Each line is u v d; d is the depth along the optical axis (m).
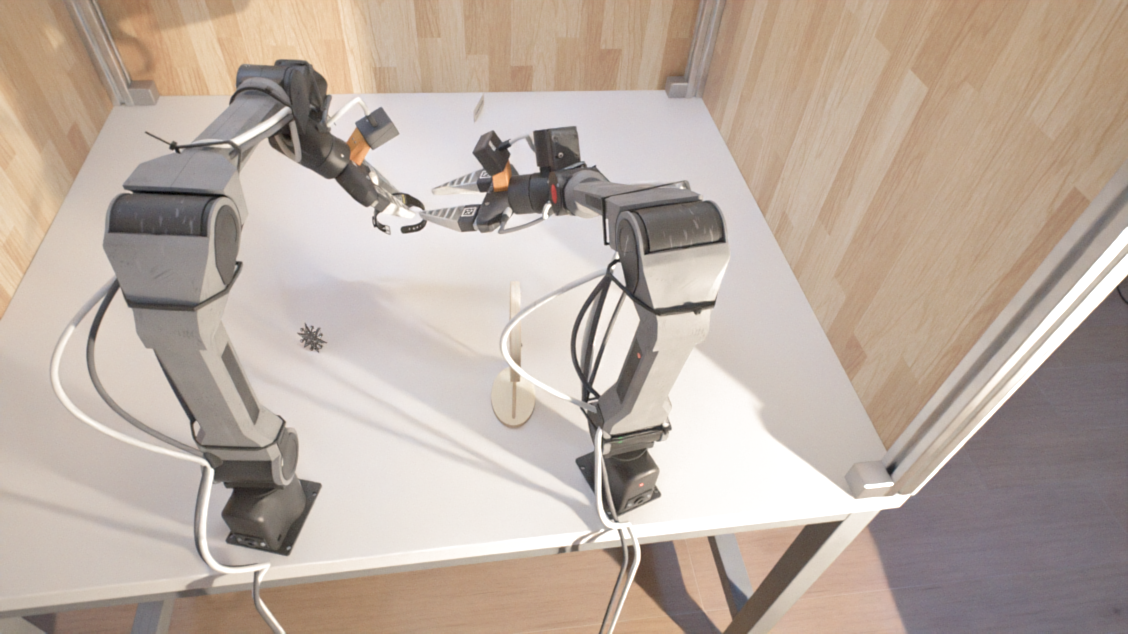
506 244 1.179
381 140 0.879
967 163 0.768
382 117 0.878
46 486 0.828
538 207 0.907
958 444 0.810
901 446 0.855
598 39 1.455
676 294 0.581
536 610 1.578
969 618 1.637
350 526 0.822
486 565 1.640
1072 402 2.111
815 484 0.906
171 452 0.679
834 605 1.635
